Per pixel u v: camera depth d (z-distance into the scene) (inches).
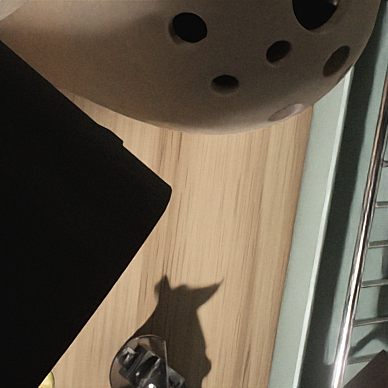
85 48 9.71
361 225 14.65
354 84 15.55
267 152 15.14
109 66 9.63
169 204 14.43
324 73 9.80
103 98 10.31
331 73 9.83
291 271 15.63
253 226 15.39
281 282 16.02
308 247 15.22
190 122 9.90
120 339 14.61
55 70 10.68
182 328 15.18
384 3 15.42
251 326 15.93
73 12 9.59
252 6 8.94
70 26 9.71
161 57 9.23
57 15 9.82
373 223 16.61
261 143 15.03
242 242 15.36
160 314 14.88
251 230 15.39
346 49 9.76
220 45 9.07
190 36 12.57
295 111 10.10
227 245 15.22
